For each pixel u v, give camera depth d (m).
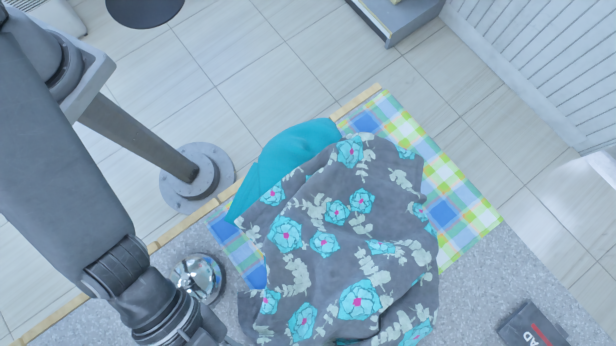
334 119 0.543
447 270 0.482
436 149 0.526
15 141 0.195
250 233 0.481
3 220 1.431
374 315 0.384
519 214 1.462
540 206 1.472
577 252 1.422
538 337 0.447
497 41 1.524
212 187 1.405
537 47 1.381
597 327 0.465
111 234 0.264
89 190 0.240
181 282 0.415
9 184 0.196
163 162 1.096
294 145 0.500
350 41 1.678
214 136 1.540
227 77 1.618
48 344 0.451
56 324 0.458
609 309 1.365
